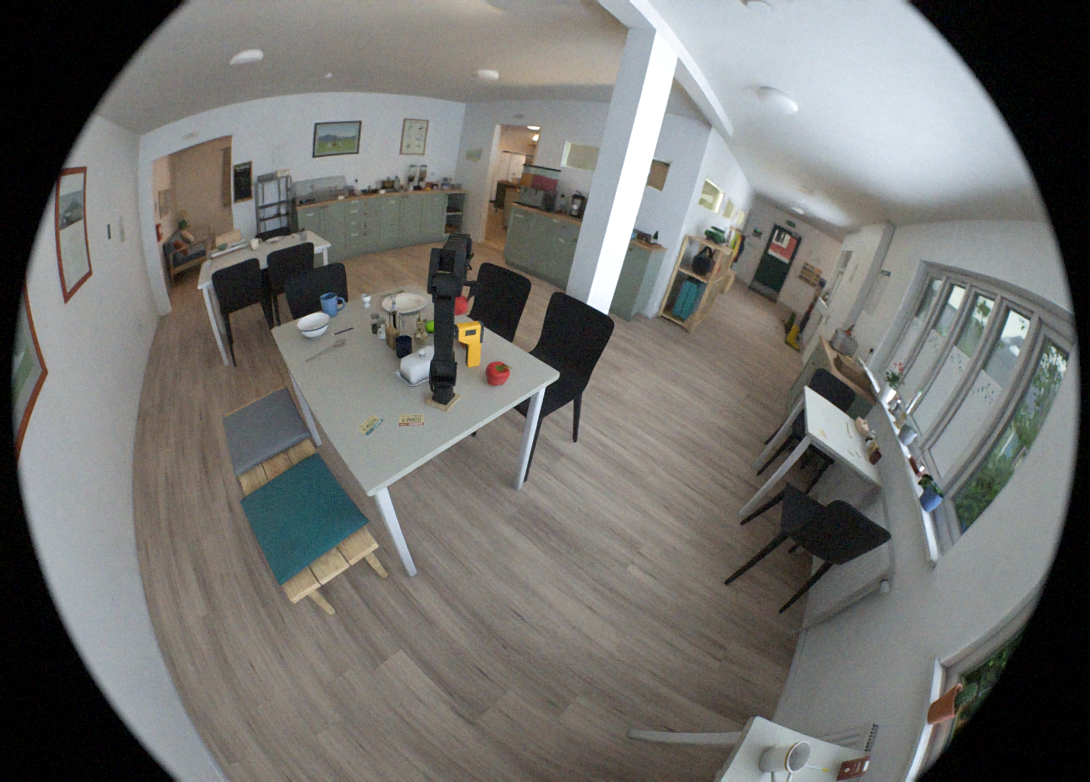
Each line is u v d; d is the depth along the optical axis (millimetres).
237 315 2401
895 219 1716
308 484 915
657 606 1276
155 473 976
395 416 912
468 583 1241
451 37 1354
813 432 1299
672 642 1133
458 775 577
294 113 2248
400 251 4368
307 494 881
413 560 1261
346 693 723
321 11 564
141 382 1328
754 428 2533
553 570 1365
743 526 1701
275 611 858
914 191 945
